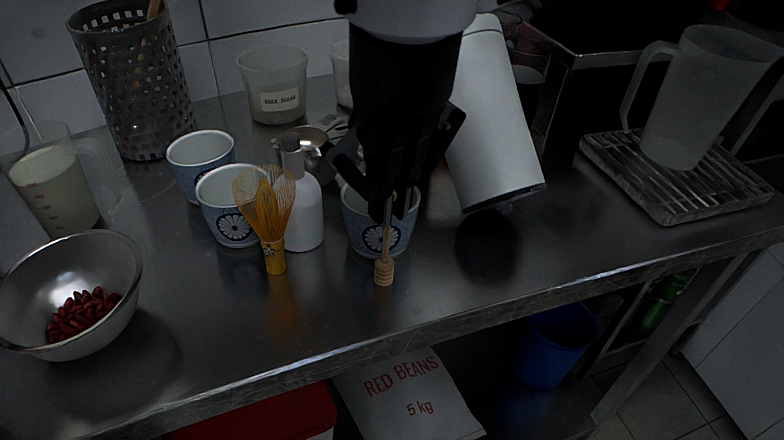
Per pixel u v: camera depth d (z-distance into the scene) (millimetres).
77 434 408
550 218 553
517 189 459
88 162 622
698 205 578
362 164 600
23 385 434
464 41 411
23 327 432
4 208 576
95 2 545
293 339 457
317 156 520
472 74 423
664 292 1307
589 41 560
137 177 596
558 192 581
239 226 484
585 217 557
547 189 583
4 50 547
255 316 471
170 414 430
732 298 1241
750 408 1296
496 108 435
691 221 565
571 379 1228
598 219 556
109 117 562
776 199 602
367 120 304
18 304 431
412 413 1063
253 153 616
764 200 581
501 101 434
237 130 649
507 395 1202
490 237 531
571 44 551
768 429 1256
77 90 621
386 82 272
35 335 439
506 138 445
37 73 583
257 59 626
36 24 539
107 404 423
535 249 524
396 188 398
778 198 603
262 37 661
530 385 1204
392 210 401
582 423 1165
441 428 1092
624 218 560
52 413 419
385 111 292
